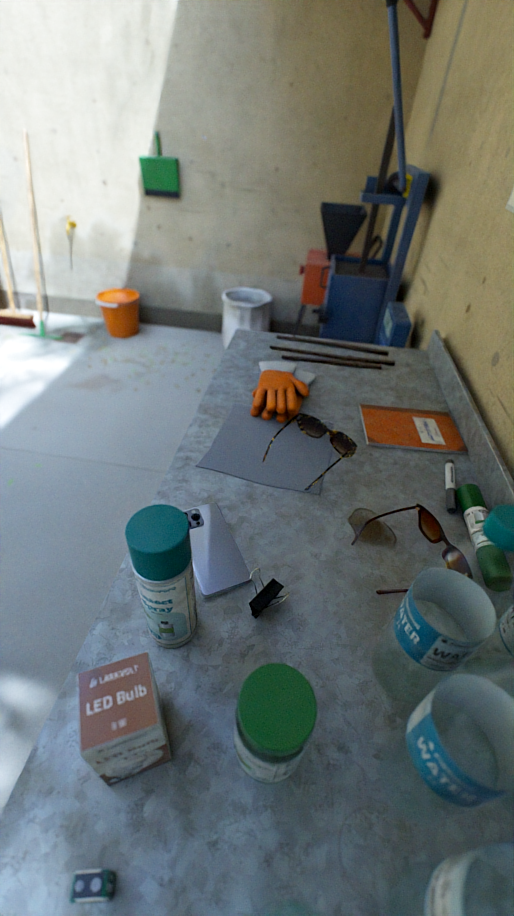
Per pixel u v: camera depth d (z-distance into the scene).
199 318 3.191
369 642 0.516
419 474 0.775
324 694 0.466
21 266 3.137
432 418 0.912
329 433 0.800
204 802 0.386
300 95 2.243
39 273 3.152
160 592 0.411
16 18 2.213
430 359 1.159
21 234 2.977
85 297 3.223
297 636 0.517
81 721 0.328
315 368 1.085
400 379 1.065
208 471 0.747
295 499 0.705
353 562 0.610
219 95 2.297
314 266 2.280
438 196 1.445
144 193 2.656
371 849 0.367
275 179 2.517
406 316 1.400
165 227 2.796
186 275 2.988
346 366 1.104
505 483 0.673
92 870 0.317
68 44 2.251
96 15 2.158
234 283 2.972
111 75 2.311
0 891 0.334
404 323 1.360
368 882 0.351
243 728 0.336
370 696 0.467
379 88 2.175
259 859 0.358
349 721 0.446
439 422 0.901
